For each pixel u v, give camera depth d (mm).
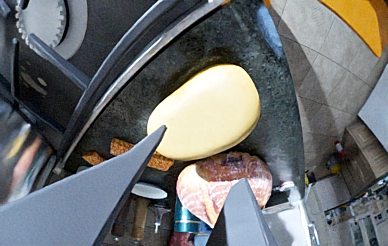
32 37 68
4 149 94
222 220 67
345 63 873
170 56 133
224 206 73
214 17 105
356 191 1463
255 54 129
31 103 134
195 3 102
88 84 116
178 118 125
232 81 106
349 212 2252
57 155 224
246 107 110
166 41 115
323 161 2237
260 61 134
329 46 804
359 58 798
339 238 1926
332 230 2156
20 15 62
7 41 83
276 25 775
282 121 197
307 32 768
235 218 62
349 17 105
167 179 354
